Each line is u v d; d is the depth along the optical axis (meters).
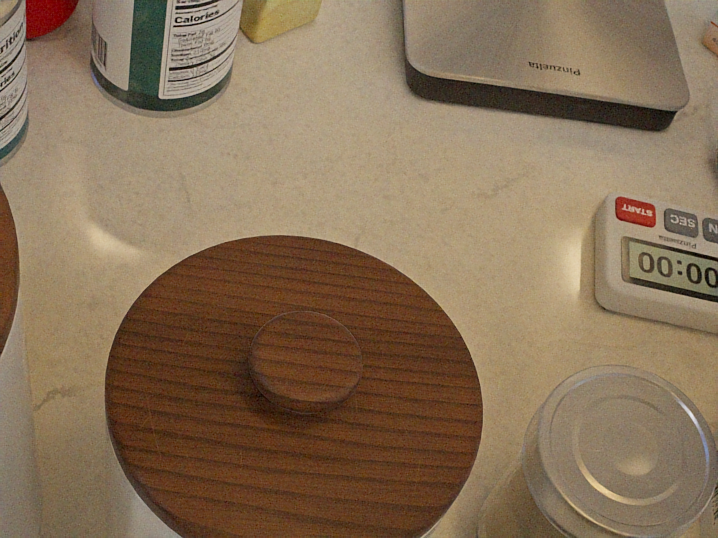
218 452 0.336
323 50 0.647
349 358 0.342
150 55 0.560
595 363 0.560
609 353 0.565
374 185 0.598
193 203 0.570
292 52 0.642
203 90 0.593
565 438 0.416
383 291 0.381
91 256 0.542
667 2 0.735
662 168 0.645
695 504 0.409
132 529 0.361
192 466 0.333
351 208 0.587
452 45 0.630
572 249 0.599
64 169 0.568
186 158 0.586
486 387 0.541
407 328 0.374
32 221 0.547
